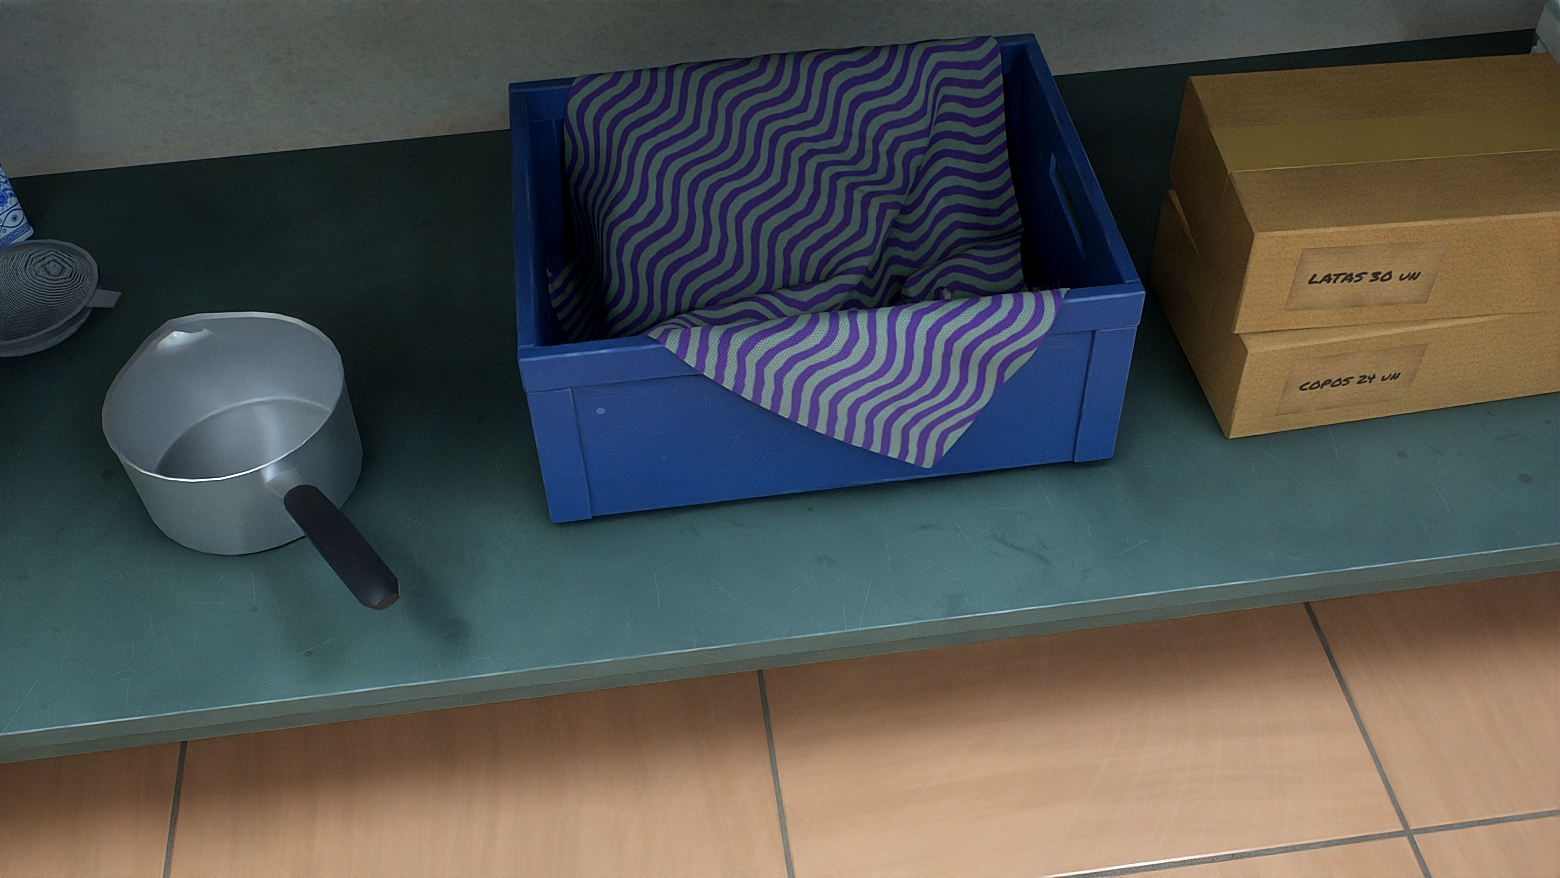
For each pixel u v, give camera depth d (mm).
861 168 1188
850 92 1210
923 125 1215
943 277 1207
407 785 1223
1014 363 1044
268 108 1440
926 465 1096
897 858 1173
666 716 1260
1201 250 1168
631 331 1187
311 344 1163
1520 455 1156
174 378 1172
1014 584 1088
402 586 1098
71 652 1067
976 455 1130
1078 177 1115
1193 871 1161
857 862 1171
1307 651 1288
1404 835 1177
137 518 1145
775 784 1218
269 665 1056
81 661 1062
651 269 1188
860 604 1079
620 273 1197
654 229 1181
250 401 1217
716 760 1232
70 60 1380
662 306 1185
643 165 1185
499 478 1163
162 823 1206
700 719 1257
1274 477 1147
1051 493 1142
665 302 1185
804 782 1217
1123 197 1363
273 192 1393
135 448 1143
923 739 1240
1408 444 1166
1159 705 1256
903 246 1254
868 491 1147
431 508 1145
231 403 1214
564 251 1310
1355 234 1057
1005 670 1282
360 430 1199
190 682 1049
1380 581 1152
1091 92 1465
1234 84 1163
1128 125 1430
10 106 1404
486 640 1066
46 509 1153
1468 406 1190
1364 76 1166
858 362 1024
